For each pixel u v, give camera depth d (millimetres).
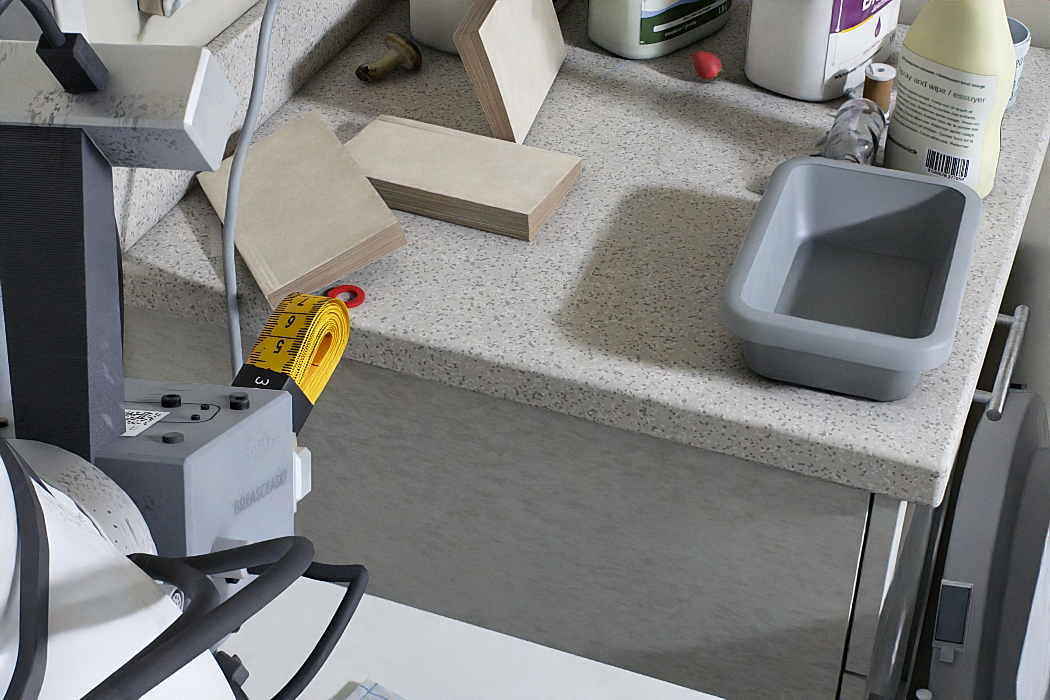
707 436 1123
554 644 1307
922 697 1241
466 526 1270
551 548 1250
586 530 1226
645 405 1128
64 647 286
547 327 1181
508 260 1248
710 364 1149
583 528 1226
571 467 1197
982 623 1265
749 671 1245
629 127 1409
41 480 434
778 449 1107
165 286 1232
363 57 1505
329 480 1298
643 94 1455
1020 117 1429
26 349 466
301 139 1300
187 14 1289
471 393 1193
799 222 1261
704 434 1123
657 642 1264
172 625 246
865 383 1105
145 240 1264
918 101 1291
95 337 465
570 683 839
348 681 838
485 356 1157
